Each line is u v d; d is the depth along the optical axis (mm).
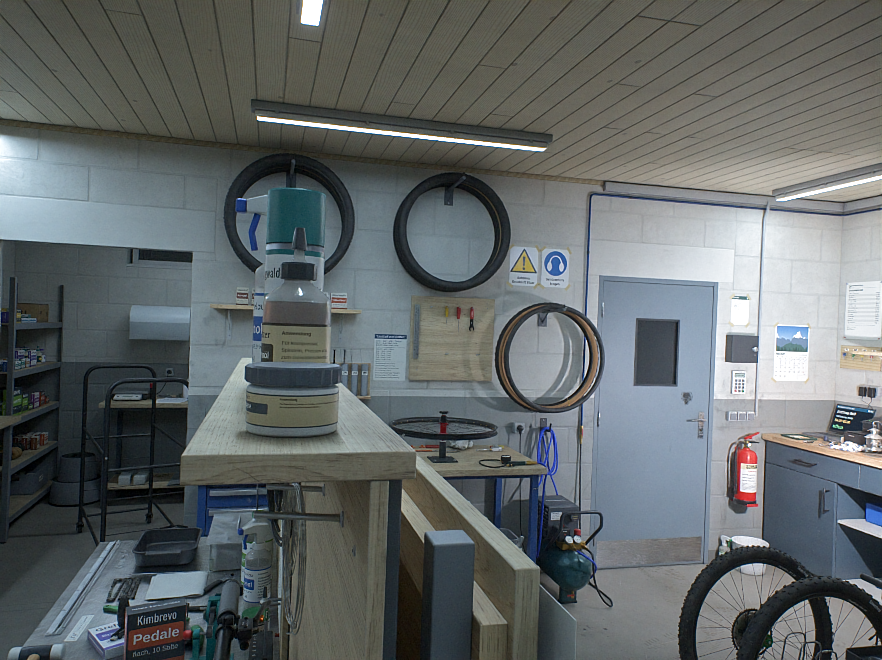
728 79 2677
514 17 2197
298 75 2790
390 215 4193
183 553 2056
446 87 2863
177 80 2914
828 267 5041
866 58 2449
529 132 3466
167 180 3860
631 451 4661
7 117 3608
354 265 4141
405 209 4007
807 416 5021
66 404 6104
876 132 3318
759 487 4927
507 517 4433
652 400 4694
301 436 445
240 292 3854
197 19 2308
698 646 3567
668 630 3738
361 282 4155
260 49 2539
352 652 457
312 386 450
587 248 4520
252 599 1762
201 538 2310
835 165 3970
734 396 4859
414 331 4187
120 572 1993
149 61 2711
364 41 2426
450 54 2513
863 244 4884
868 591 4171
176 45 2537
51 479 6087
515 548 478
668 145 3643
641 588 4319
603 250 4571
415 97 3003
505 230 4170
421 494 702
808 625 3892
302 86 2920
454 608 454
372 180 4160
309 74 2773
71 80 2979
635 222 4629
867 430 4475
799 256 4974
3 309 5075
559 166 4192
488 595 488
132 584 1908
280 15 2248
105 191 3780
